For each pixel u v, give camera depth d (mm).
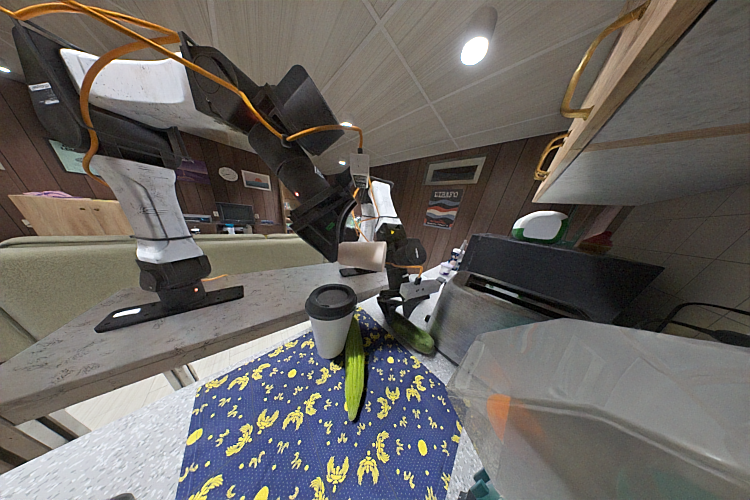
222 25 793
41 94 166
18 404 173
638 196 458
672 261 359
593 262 356
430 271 803
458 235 1934
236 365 240
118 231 2133
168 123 206
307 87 142
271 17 727
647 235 457
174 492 135
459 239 1932
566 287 393
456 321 271
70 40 1016
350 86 1072
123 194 226
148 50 1010
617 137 221
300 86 149
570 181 415
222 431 172
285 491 142
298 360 260
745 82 132
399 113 1283
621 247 534
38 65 156
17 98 1639
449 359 292
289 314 355
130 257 830
